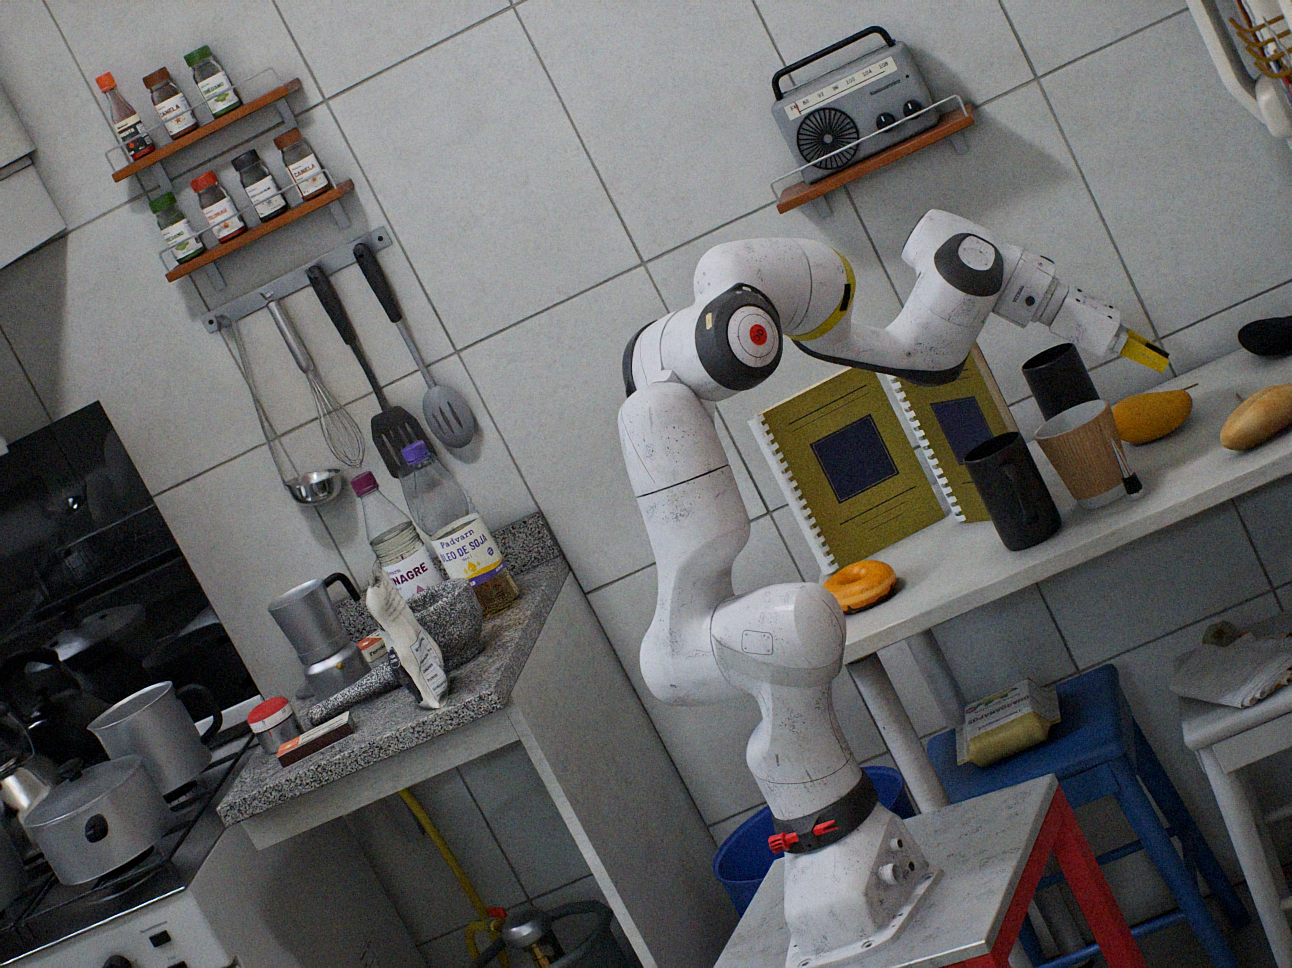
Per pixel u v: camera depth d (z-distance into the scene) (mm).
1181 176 3719
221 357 3977
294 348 3919
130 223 3937
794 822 3022
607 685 3926
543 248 3867
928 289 3256
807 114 3678
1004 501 3378
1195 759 3959
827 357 3218
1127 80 3692
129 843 3607
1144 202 3736
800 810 3018
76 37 3867
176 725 3860
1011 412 3846
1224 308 3763
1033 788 3161
